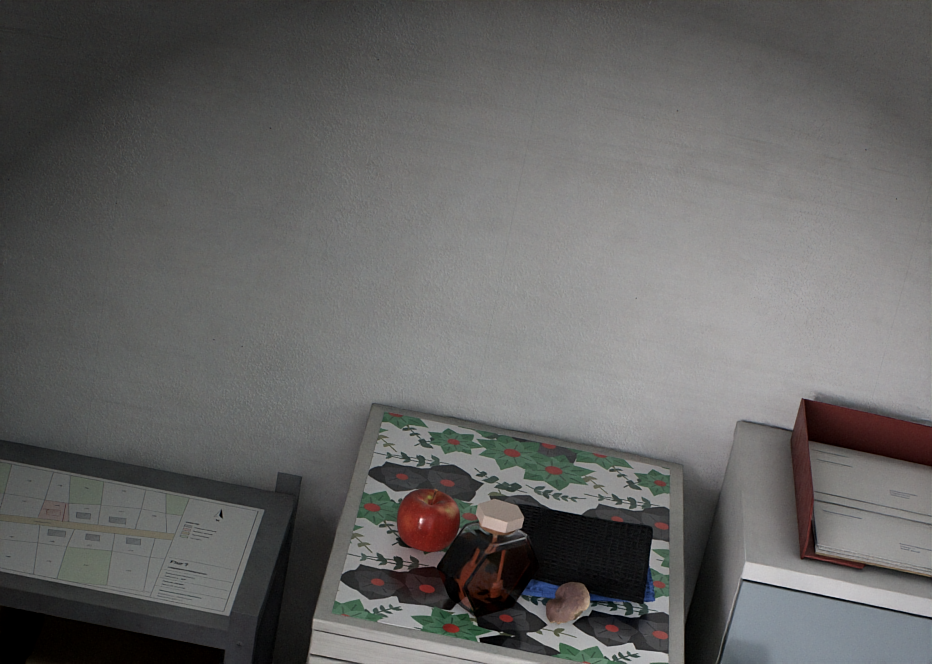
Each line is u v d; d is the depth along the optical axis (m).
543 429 3.212
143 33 2.955
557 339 3.141
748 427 3.155
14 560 2.974
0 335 3.195
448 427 3.163
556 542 2.859
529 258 3.084
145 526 3.111
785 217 3.026
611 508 3.047
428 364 3.174
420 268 3.103
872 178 2.988
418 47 2.943
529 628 2.745
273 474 3.278
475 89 2.967
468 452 3.110
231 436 3.252
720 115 2.960
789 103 2.944
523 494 3.035
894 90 2.922
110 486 3.187
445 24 2.924
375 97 2.982
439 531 2.824
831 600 2.841
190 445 3.263
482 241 3.076
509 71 2.951
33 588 2.926
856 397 3.151
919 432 3.121
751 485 3.002
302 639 3.413
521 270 3.094
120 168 3.056
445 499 2.849
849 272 3.058
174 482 3.230
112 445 3.272
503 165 3.019
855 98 2.933
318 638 2.689
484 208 3.052
